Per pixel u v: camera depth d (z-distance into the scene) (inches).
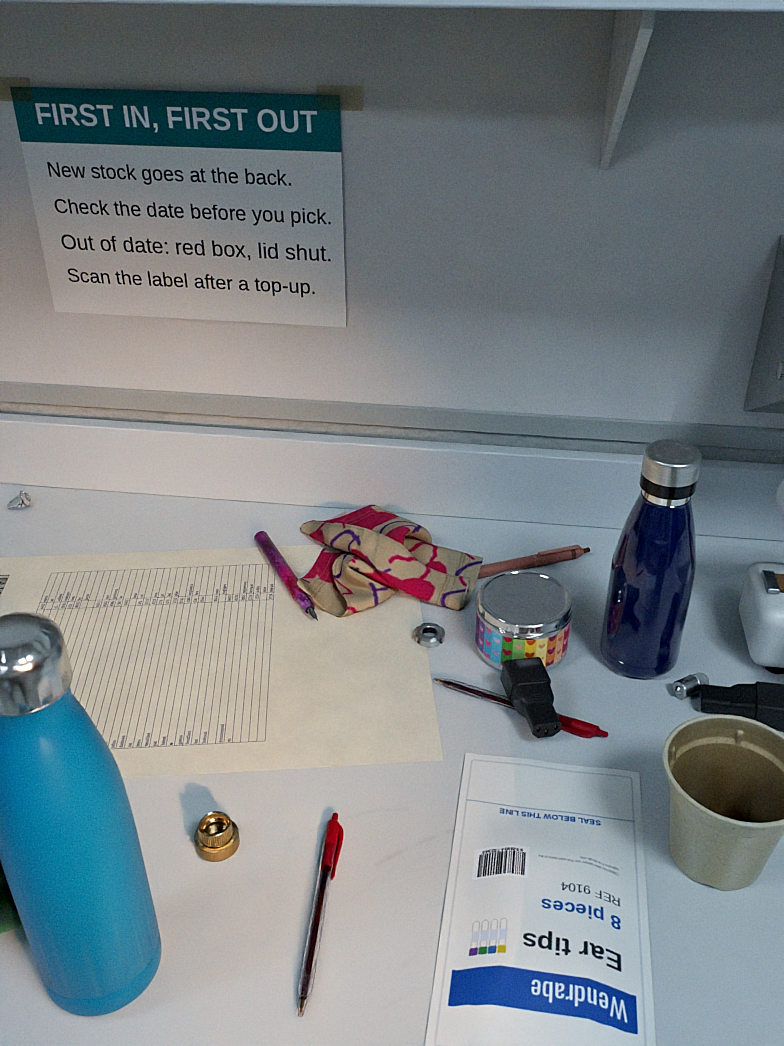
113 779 19.63
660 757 29.05
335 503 40.61
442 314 36.71
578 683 31.76
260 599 35.48
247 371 39.15
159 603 35.29
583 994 22.31
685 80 31.29
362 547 35.96
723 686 30.68
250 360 38.86
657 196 33.34
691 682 30.93
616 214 33.85
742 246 33.85
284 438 39.33
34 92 34.15
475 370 37.76
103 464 41.16
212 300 37.50
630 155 32.74
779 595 31.45
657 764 28.82
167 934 24.12
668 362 36.51
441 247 35.32
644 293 35.22
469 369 37.77
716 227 33.62
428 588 35.20
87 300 38.23
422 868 25.75
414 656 32.84
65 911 19.83
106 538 38.89
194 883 25.36
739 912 24.64
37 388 40.76
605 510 39.01
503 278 35.63
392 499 40.12
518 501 39.34
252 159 34.37
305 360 38.53
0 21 33.18
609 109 29.99
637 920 24.41
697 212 33.44
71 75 33.83
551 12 30.76
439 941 23.91
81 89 33.87
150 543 38.59
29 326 39.40
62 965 20.85
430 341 37.36
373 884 25.34
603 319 35.95
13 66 33.93
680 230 33.84
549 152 33.04
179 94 33.51
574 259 34.90
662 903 24.86
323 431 40.17
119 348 39.38
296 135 33.72
